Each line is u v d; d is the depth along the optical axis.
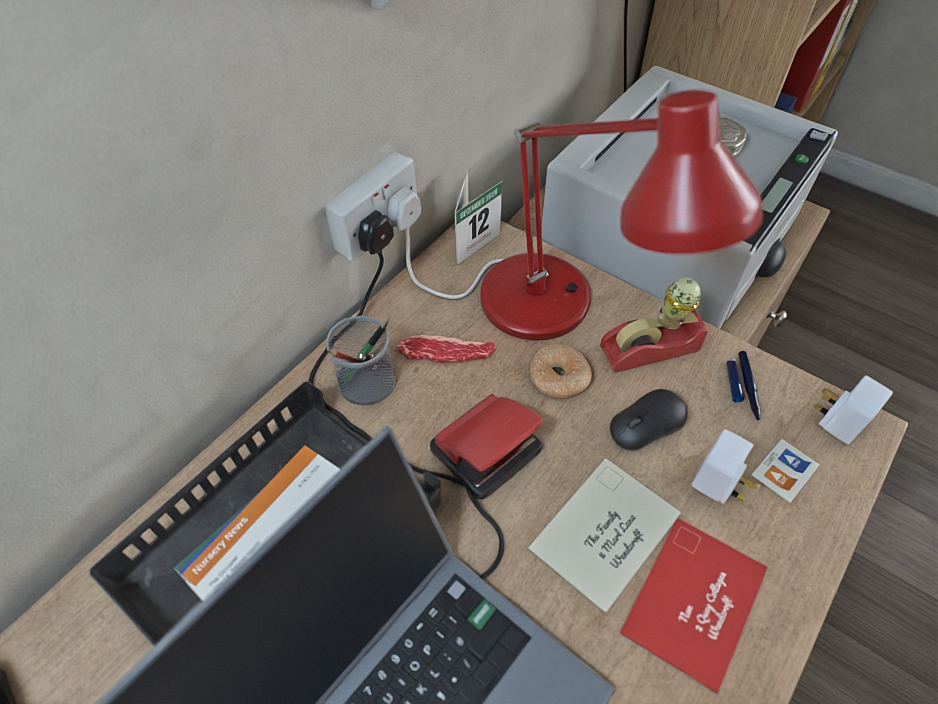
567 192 1.142
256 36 0.681
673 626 0.763
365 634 0.722
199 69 0.648
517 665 0.729
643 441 0.881
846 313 1.991
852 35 1.924
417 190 1.056
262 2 0.668
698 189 0.616
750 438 0.908
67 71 0.552
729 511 0.847
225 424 0.950
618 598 0.785
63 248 0.624
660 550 0.818
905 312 1.991
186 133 0.670
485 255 1.117
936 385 1.837
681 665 0.739
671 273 1.118
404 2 0.829
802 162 1.121
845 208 2.260
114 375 0.745
